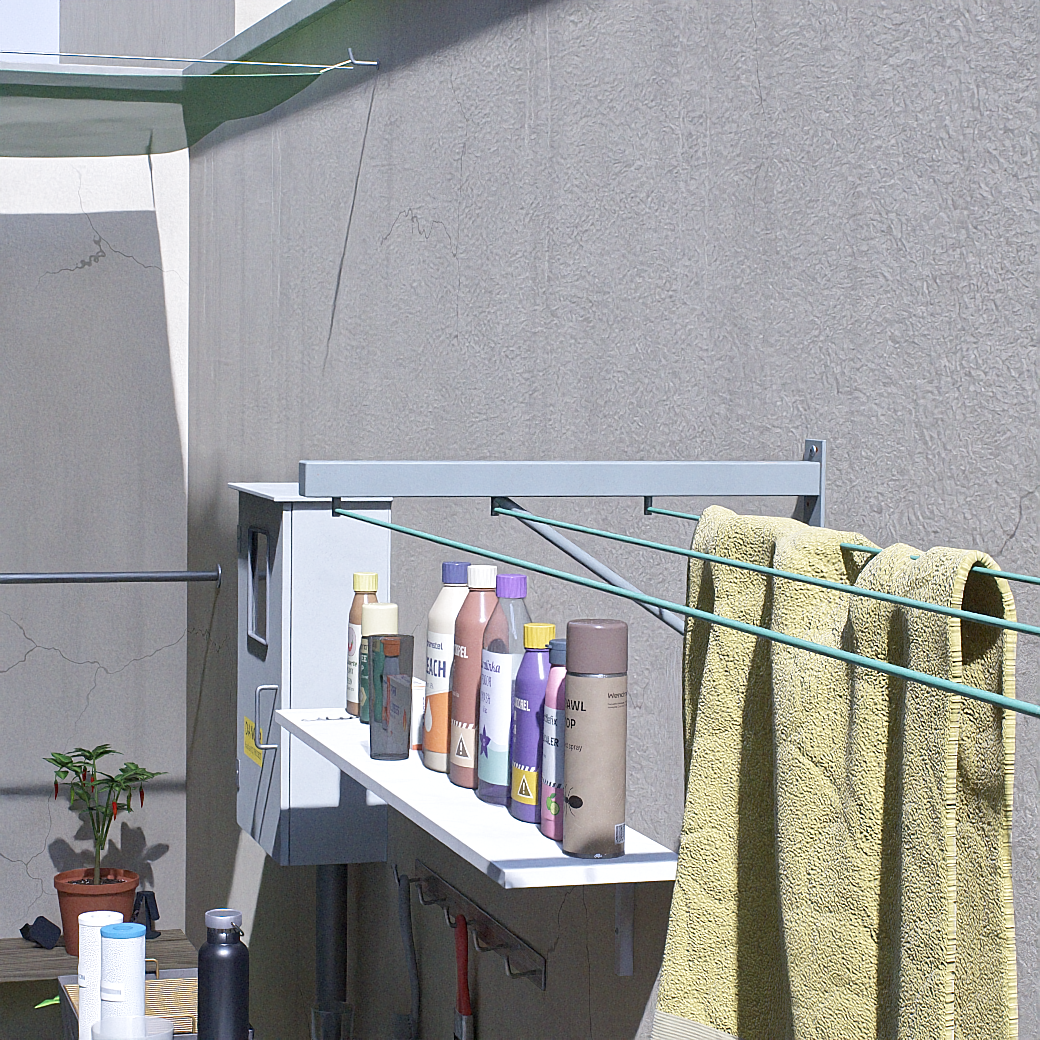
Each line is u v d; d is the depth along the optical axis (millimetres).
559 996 2997
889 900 1732
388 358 3788
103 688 5532
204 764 5366
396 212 3736
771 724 1943
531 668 2760
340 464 2118
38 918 5388
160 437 5532
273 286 4624
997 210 1930
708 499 2519
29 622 5476
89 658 5519
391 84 3761
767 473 2231
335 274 4130
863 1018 1753
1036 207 1872
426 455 3577
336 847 3788
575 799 2575
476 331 3325
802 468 2241
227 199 5068
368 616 3470
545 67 3029
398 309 3727
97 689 5528
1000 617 1634
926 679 1055
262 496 3799
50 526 5475
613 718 2567
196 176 5421
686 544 2579
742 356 2430
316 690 3763
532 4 3078
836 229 2218
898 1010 1689
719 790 1979
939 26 2023
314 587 3751
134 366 5505
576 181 2918
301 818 3769
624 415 2761
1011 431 1911
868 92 2152
